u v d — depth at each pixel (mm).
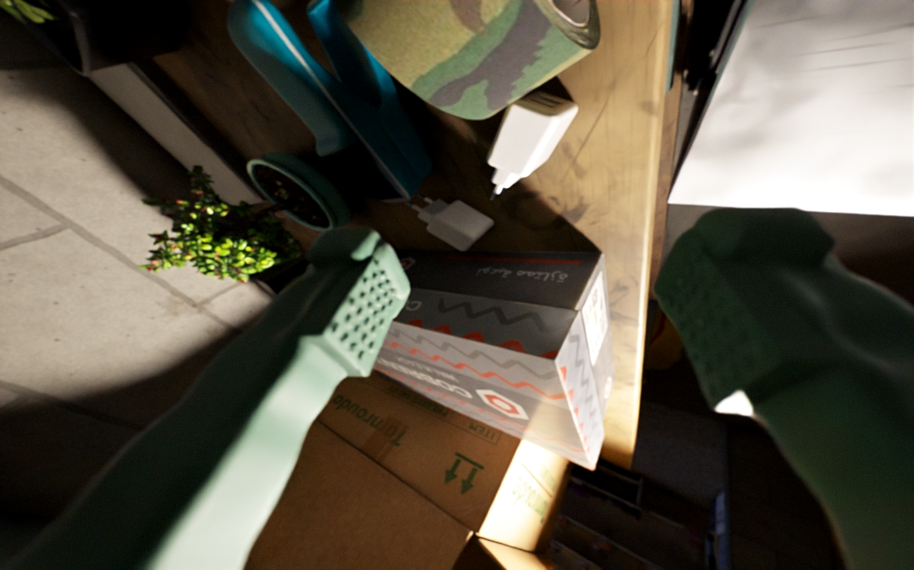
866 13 136
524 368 177
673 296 63
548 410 215
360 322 63
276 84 164
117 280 425
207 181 277
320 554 309
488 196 242
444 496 340
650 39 131
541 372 170
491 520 320
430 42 95
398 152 209
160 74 321
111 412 437
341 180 321
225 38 244
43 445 392
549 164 197
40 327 378
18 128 347
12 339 363
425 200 263
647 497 3314
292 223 473
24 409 376
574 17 120
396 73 108
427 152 237
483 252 293
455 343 199
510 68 104
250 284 559
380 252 73
